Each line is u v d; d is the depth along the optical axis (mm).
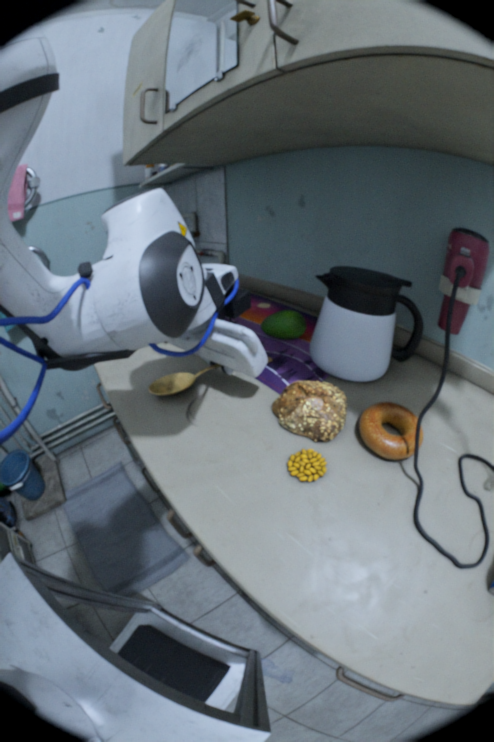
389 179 386
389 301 361
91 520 932
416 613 123
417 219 390
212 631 575
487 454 269
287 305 754
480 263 263
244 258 859
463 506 214
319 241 609
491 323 352
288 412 359
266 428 358
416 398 395
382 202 429
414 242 422
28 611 120
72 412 1254
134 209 182
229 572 196
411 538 201
